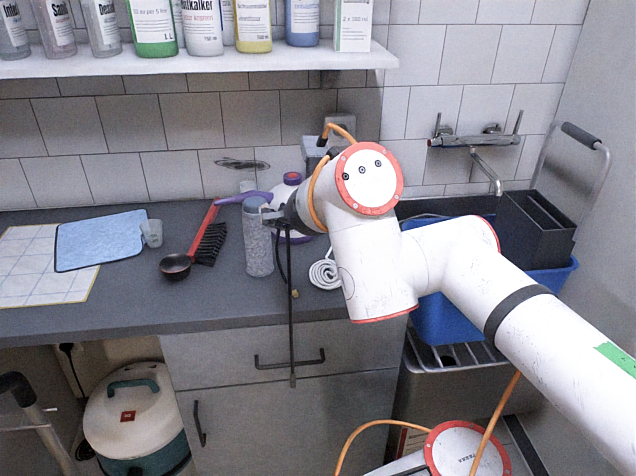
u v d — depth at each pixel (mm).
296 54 920
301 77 1116
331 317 911
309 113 1171
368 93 1163
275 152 1218
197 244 1024
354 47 941
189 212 1201
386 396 1092
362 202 459
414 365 1519
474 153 1233
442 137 1203
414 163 1304
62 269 983
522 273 454
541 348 389
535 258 1122
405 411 1287
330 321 919
